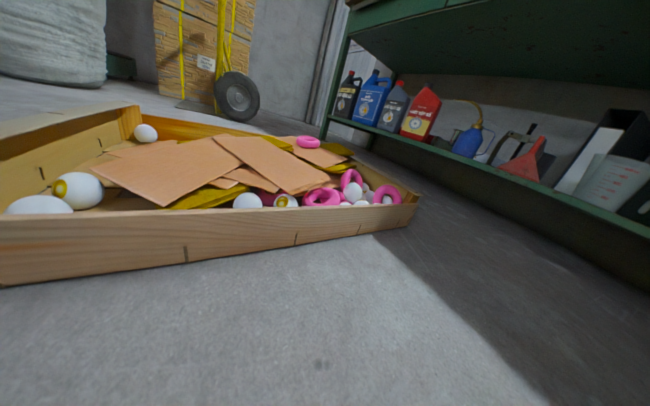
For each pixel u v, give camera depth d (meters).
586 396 0.143
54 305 0.101
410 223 0.404
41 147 0.168
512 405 0.126
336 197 0.293
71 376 0.080
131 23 1.312
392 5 0.735
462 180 1.051
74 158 0.216
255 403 0.097
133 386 0.086
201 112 0.879
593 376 0.165
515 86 0.822
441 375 0.137
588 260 0.626
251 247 0.189
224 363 0.109
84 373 0.083
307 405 0.102
